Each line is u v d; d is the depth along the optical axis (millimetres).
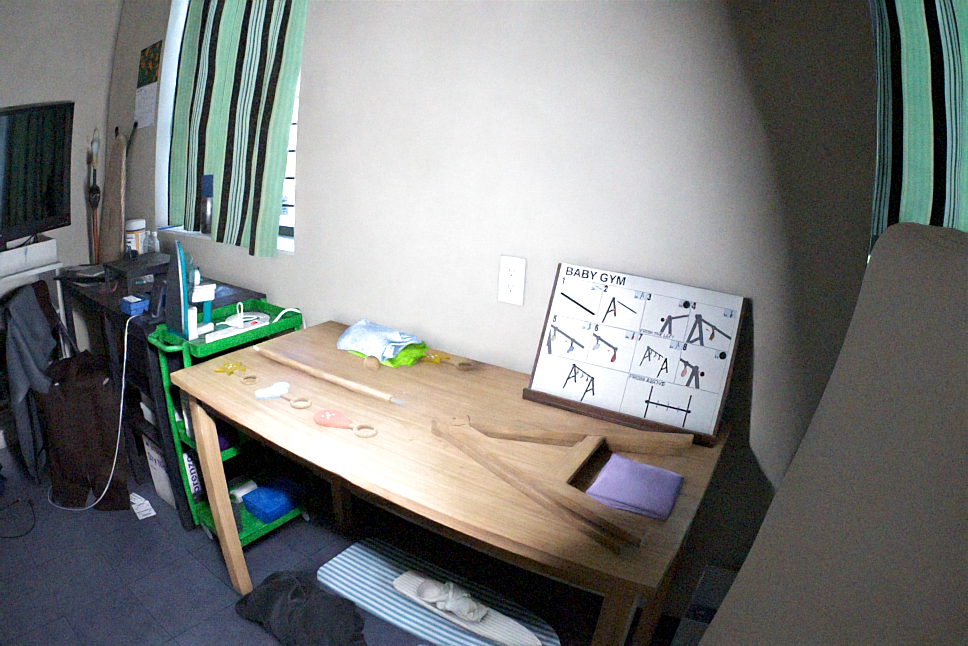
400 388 1324
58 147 2123
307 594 1521
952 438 175
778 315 1116
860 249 984
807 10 905
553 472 980
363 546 1784
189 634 1264
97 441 1790
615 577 736
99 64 2396
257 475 1970
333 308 1792
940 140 848
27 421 1655
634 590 724
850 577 220
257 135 1786
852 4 838
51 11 1921
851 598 212
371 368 1399
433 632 1428
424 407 1237
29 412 1707
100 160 2625
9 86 1865
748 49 1008
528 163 1344
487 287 1481
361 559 1717
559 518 873
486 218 1437
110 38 2393
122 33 2378
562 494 878
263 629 1367
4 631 902
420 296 1599
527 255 1402
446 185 1475
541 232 1369
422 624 1456
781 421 1154
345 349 1493
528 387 1320
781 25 950
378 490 941
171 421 1550
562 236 1343
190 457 1786
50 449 1705
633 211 1240
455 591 1485
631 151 1209
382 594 1566
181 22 2138
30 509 1547
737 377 1194
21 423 1607
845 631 204
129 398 2461
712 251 1167
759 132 1048
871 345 279
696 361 1153
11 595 1072
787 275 1088
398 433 1118
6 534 1342
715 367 1132
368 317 1719
